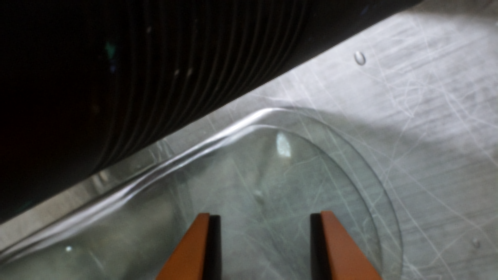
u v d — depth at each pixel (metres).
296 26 0.198
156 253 0.429
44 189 0.170
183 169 0.386
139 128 0.180
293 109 0.325
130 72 0.164
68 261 0.498
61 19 0.148
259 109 0.337
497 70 0.259
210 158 0.370
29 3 0.143
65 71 0.152
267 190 0.353
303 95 0.318
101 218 0.452
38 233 0.510
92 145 0.169
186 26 0.170
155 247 0.427
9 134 0.149
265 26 0.189
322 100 0.313
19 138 0.152
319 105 0.315
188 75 0.179
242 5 0.179
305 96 0.318
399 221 0.310
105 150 0.176
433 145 0.287
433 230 0.301
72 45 0.151
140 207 0.422
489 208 0.281
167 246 0.419
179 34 0.169
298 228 0.349
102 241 0.461
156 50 0.167
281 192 0.348
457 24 0.262
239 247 0.381
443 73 0.273
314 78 0.311
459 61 0.267
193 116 0.198
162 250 0.424
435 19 0.267
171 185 0.397
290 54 0.208
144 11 0.161
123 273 0.459
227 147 0.359
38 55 0.147
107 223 0.450
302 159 0.332
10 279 0.567
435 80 0.276
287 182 0.343
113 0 0.155
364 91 0.298
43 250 0.515
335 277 0.143
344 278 0.141
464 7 0.258
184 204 0.396
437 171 0.290
